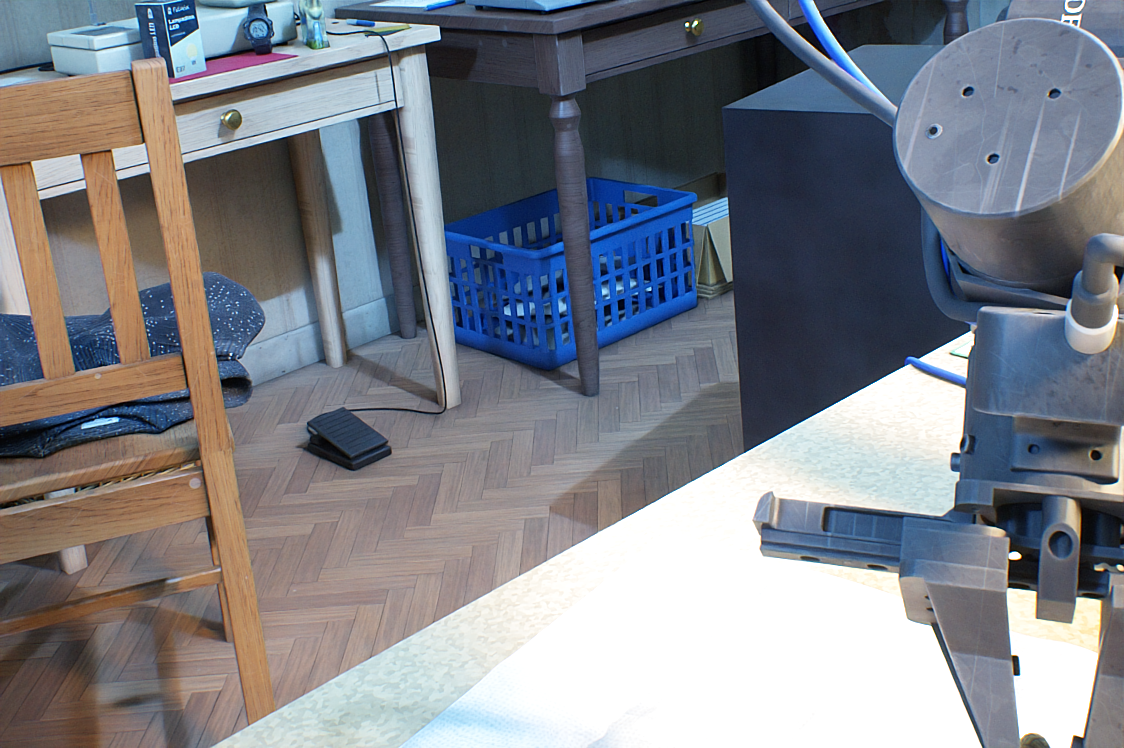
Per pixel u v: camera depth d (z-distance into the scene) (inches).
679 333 126.20
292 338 126.36
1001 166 15.81
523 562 91.03
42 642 88.05
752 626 26.33
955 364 36.98
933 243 18.58
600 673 25.45
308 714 25.33
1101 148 15.34
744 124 76.21
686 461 102.24
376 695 25.66
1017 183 15.63
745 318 79.73
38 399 63.14
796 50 21.13
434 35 107.15
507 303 133.34
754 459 32.95
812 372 78.24
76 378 63.34
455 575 90.35
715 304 132.29
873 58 85.21
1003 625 16.19
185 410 70.54
